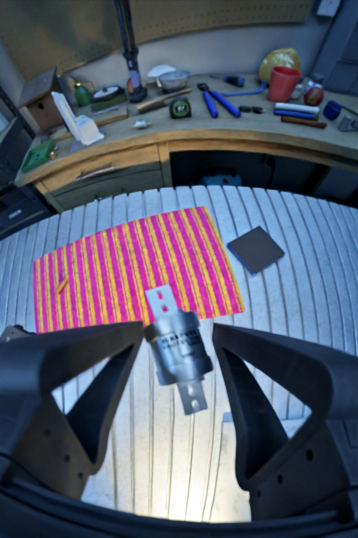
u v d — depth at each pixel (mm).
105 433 68
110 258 424
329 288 290
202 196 357
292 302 325
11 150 563
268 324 355
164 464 416
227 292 361
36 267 483
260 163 623
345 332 285
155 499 424
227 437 367
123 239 414
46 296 475
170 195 379
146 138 335
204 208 356
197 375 78
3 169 457
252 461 52
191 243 373
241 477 53
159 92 280
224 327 74
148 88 286
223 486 370
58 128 389
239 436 59
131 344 88
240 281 355
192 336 79
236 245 339
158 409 415
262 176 720
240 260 346
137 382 425
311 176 548
